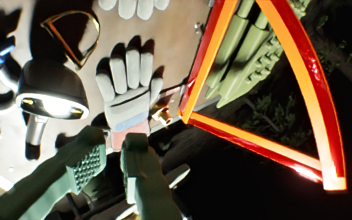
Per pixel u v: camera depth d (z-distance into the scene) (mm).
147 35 255
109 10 184
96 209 579
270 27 329
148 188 78
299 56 191
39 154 205
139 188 79
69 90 135
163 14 241
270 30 334
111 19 196
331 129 184
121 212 522
